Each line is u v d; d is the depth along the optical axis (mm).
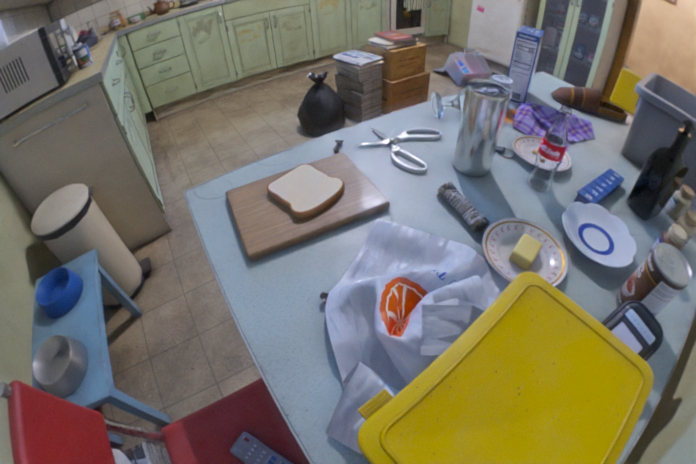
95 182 1220
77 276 888
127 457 686
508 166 621
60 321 792
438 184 589
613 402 173
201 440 537
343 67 2085
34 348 718
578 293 404
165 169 2035
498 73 2845
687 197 440
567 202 538
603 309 379
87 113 1034
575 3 1880
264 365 372
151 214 1489
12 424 222
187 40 2314
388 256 476
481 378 207
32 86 851
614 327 306
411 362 306
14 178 961
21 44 728
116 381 1041
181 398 1010
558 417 177
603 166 617
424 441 181
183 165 2047
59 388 610
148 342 1167
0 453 395
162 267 1442
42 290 828
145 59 2215
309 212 517
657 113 505
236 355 1132
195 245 1531
